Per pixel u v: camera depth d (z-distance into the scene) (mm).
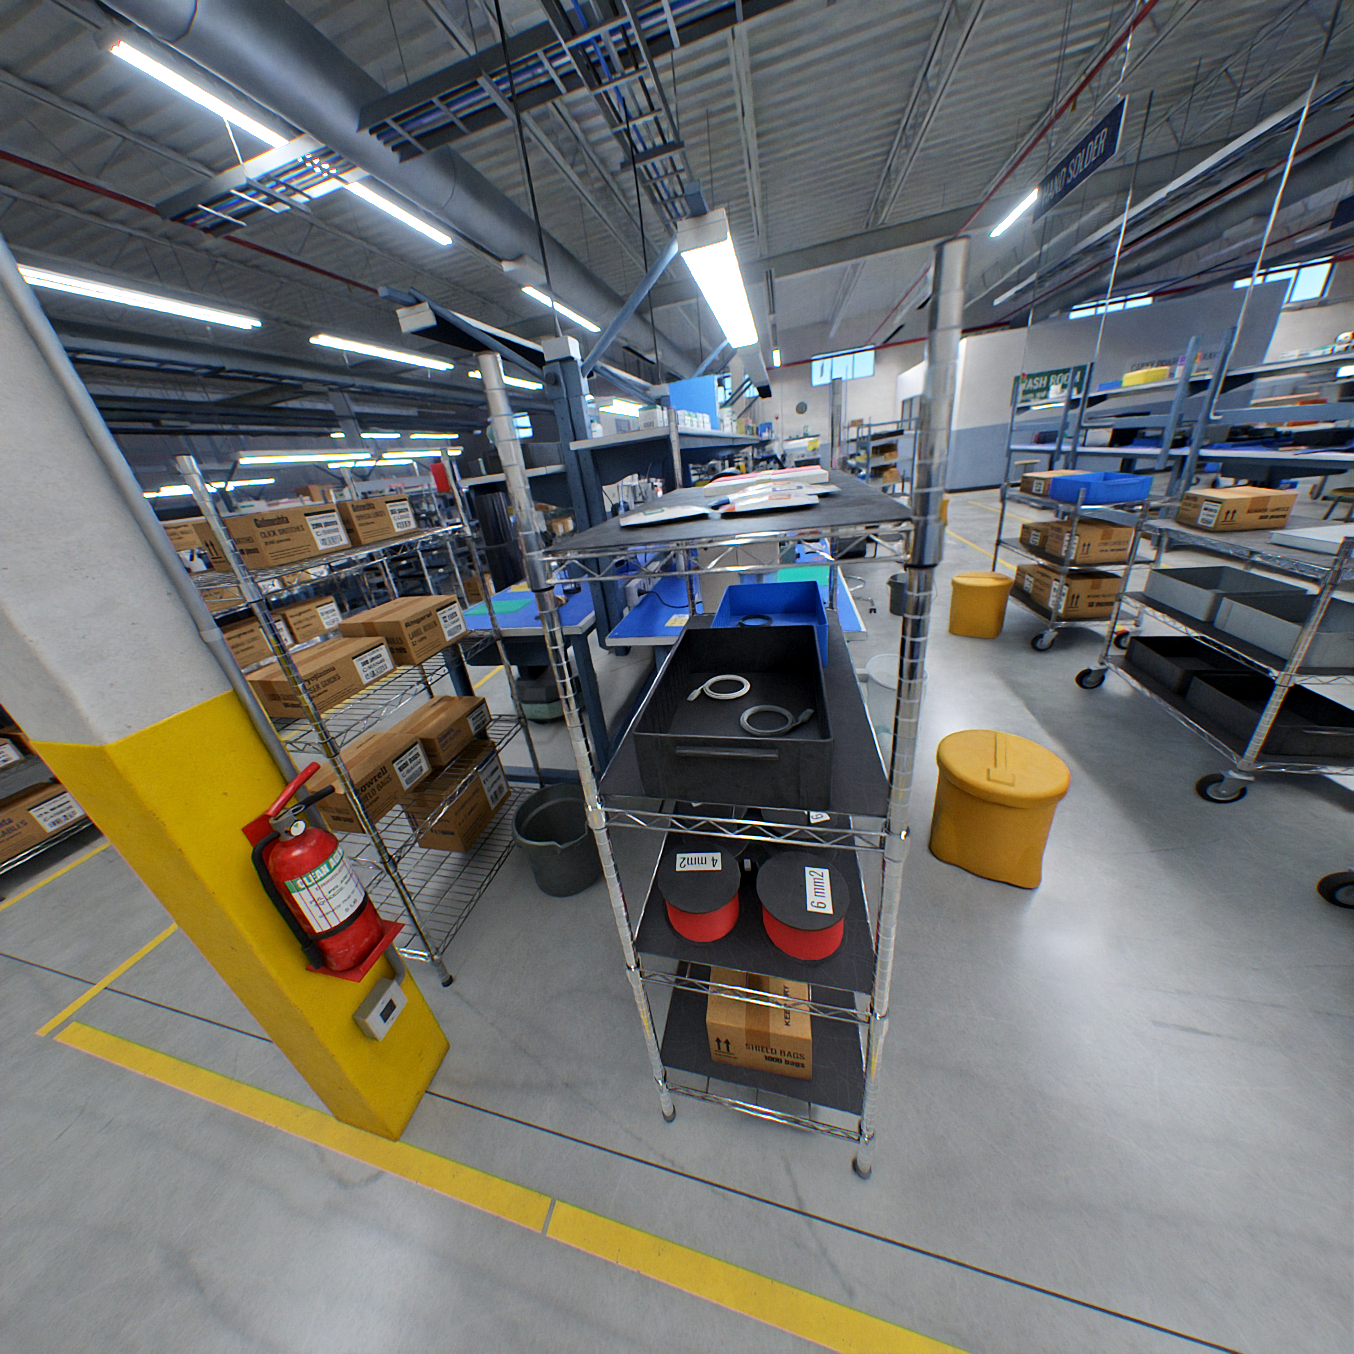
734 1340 803
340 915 853
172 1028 1437
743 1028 958
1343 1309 755
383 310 7946
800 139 5094
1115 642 2765
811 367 13800
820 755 591
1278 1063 1032
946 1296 815
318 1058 988
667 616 1832
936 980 1276
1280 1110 966
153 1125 1209
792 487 728
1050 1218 878
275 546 1146
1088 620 2763
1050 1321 780
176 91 2348
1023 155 4156
